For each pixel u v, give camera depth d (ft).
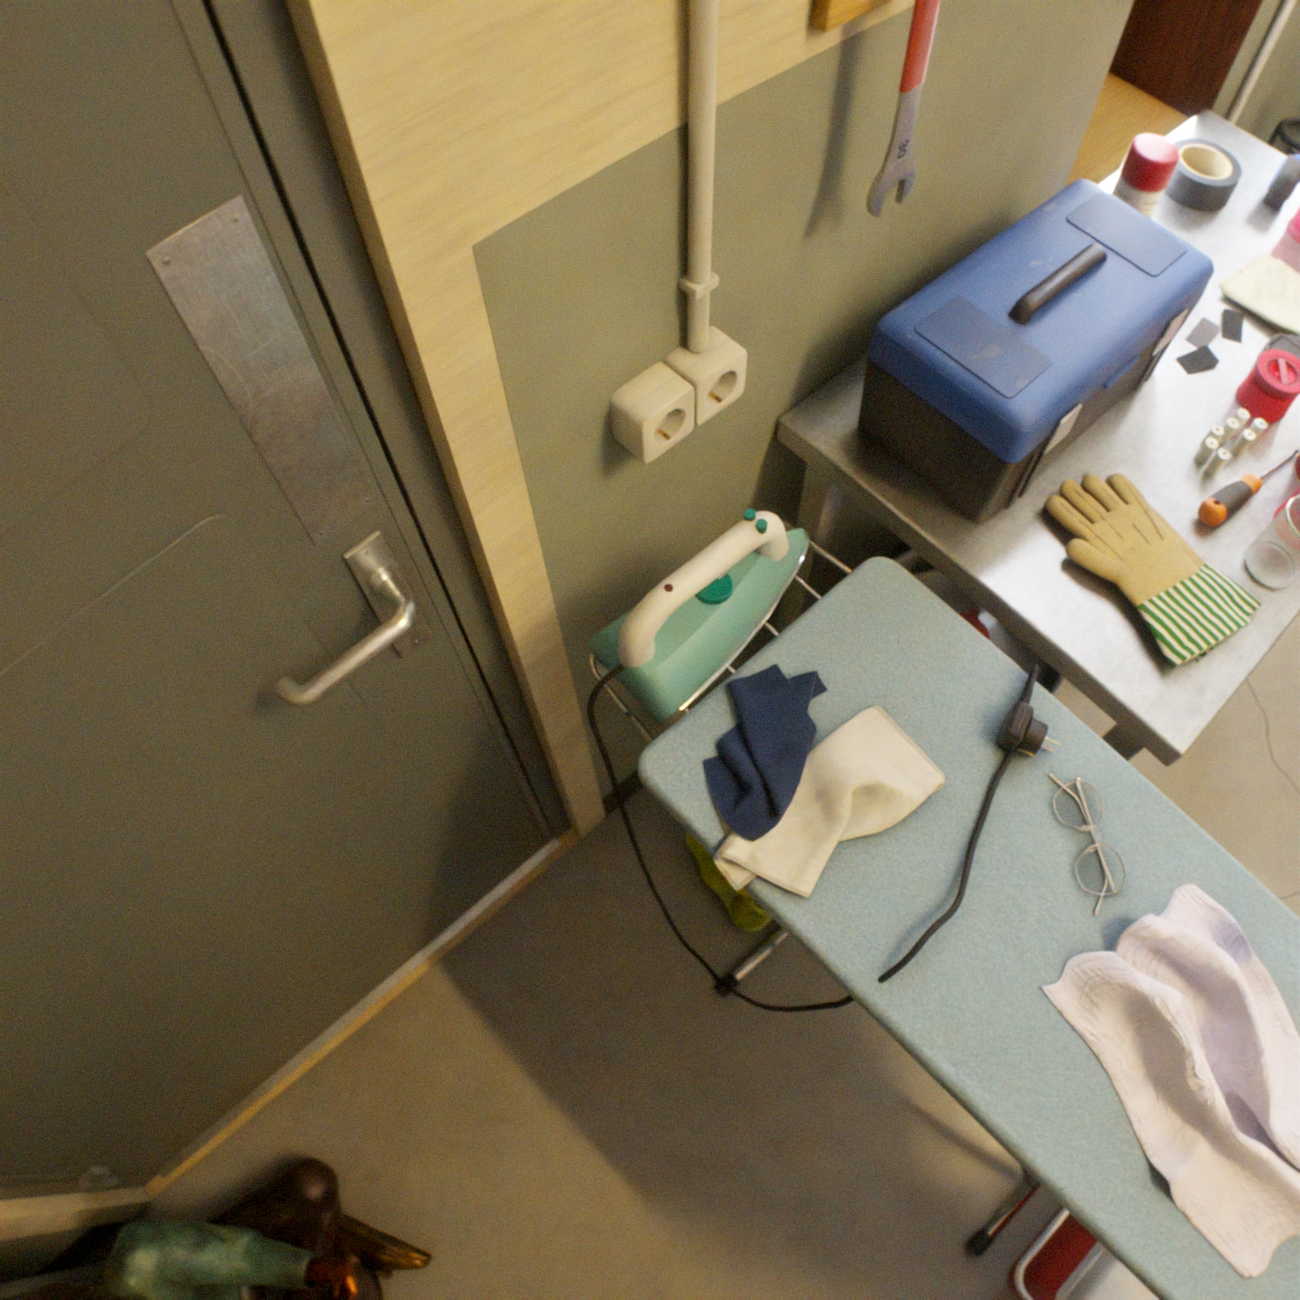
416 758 3.923
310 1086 5.457
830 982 5.669
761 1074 5.459
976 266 3.326
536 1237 5.105
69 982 3.158
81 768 2.486
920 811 3.117
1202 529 3.544
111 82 1.385
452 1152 5.302
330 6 1.449
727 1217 5.136
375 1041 5.566
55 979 3.080
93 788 2.579
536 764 4.895
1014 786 3.144
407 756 3.854
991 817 3.102
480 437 2.591
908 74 2.367
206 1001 4.077
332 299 2.031
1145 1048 2.756
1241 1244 2.526
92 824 2.682
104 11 1.298
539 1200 5.189
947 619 3.403
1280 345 3.826
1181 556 3.422
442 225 1.973
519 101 1.867
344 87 1.580
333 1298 4.729
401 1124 5.368
